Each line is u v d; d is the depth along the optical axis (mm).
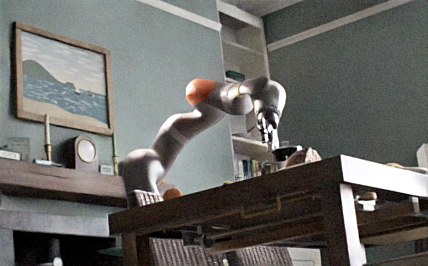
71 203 4222
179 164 4993
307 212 2931
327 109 5770
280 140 5986
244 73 6271
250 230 2813
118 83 4739
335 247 2171
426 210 2858
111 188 4214
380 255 5331
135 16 5011
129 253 2647
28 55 4218
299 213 2935
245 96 3313
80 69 4499
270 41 6183
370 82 5582
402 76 5432
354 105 5635
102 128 4500
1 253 3774
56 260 4201
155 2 5180
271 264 3525
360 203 2374
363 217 2633
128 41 4901
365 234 3467
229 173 5373
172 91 5116
